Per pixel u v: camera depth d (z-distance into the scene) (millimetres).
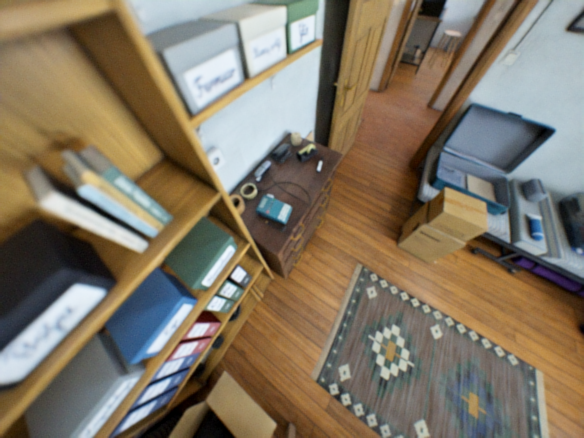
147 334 537
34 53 291
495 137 1412
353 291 1465
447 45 4390
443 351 1215
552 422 989
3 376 257
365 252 1641
